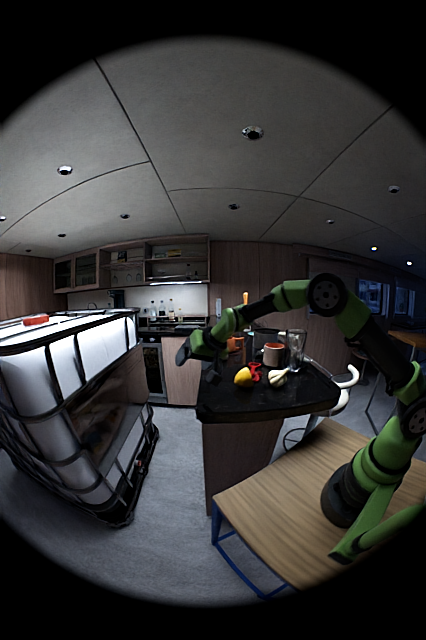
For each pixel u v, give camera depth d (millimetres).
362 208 685
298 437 1216
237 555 300
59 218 815
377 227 837
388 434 132
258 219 1267
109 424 615
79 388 484
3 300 968
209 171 659
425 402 80
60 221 863
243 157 535
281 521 164
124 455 722
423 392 91
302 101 163
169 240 1779
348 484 146
